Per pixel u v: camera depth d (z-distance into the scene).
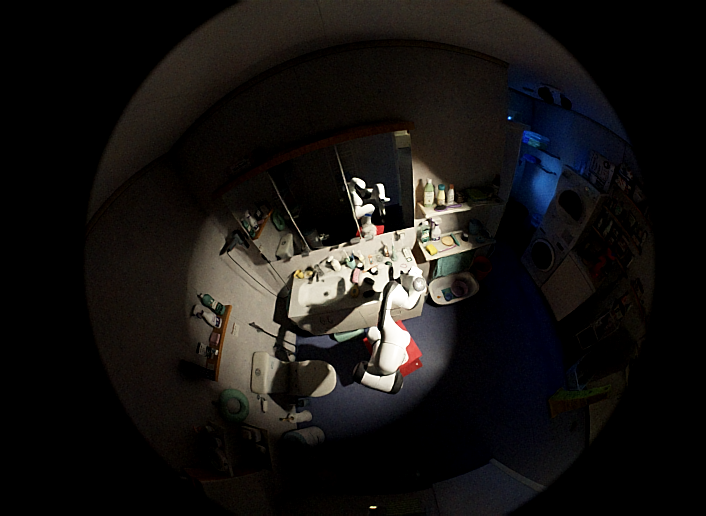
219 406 0.567
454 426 1.059
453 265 1.755
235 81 0.345
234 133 0.635
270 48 0.229
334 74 0.536
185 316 0.642
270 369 1.138
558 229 1.218
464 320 1.813
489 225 1.713
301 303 1.455
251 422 0.762
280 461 0.701
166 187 0.528
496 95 0.579
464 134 0.843
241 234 1.130
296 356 1.872
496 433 0.824
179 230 0.687
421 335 1.829
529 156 1.556
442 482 0.565
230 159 0.746
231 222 1.088
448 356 1.594
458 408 1.184
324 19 0.151
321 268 1.638
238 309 1.196
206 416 0.434
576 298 0.968
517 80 0.577
